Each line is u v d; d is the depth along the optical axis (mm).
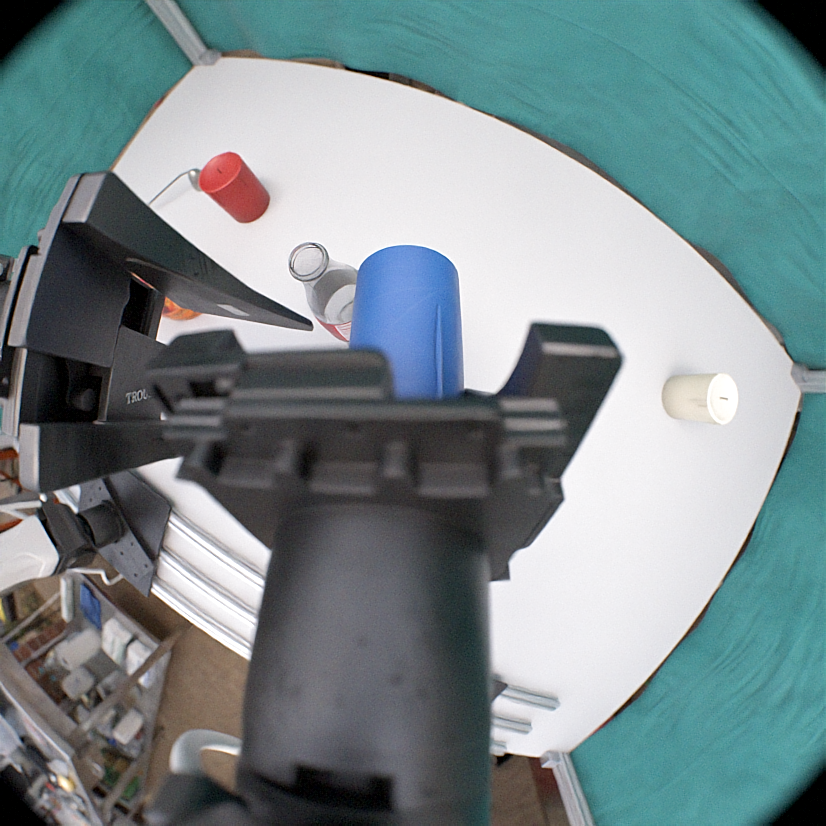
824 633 167
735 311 363
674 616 402
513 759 1005
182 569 401
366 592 54
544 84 269
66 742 353
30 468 58
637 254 366
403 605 54
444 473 62
